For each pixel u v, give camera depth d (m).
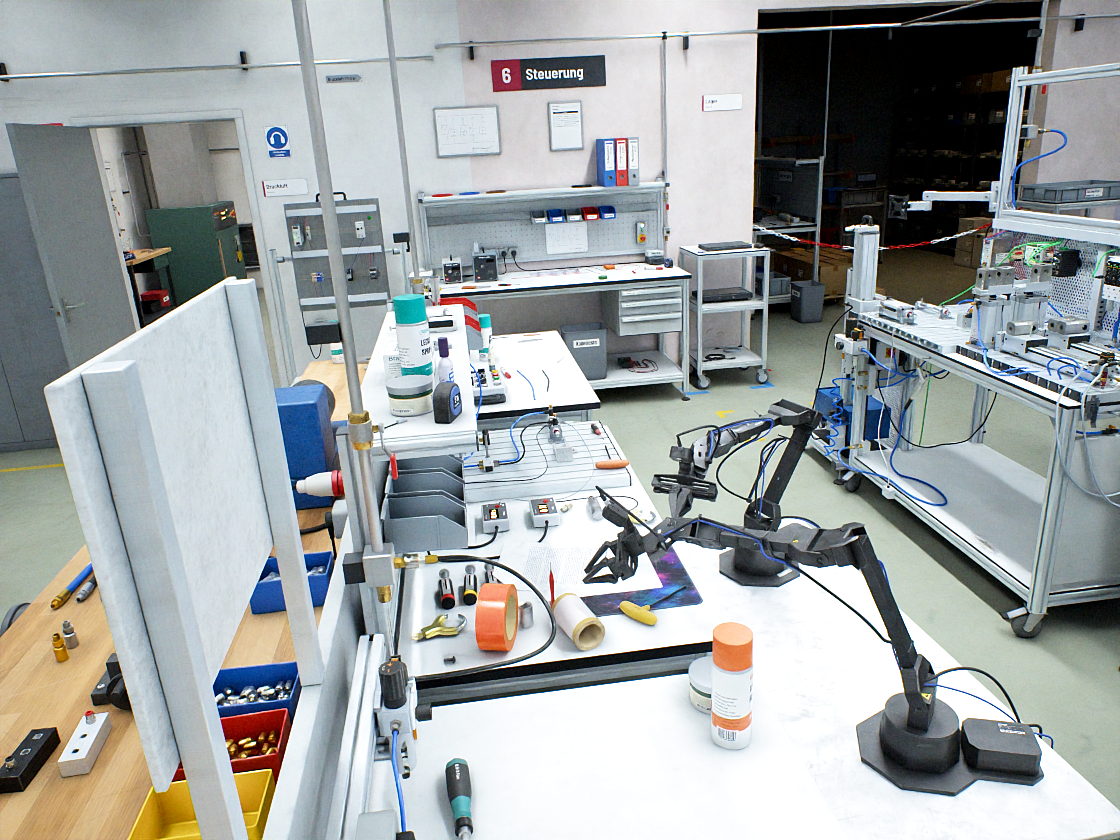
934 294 8.737
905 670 1.404
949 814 1.330
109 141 9.275
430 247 5.836
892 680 1.657
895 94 12.086
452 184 5.748
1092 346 2.930
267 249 5.722
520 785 1.256
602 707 1.417
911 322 3.626
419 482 1.781
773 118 11.961
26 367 5.329
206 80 5.333
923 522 3.799
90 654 1.572
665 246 6.094
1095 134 6.261
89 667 1.531
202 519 0.821
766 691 1.646
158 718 0.669
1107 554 2.810
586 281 5.392
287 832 0.917
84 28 5.148
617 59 5.628
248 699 1.346
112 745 1.321
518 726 1.383
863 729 1.515
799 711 1.584
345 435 1.377
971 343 3.182
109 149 9.254
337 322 1.254
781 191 8.630
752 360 5.905
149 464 0.626
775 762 1.272
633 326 5.522
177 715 0.691
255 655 1.538
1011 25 10.188
